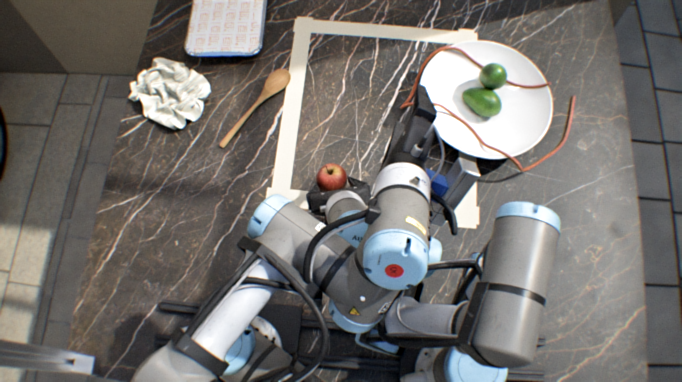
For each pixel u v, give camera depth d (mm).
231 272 1000
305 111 1119
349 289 551
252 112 1108
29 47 1893
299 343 952
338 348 947
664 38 2084
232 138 1100
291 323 939
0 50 1921
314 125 1107
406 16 1203
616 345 932
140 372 507
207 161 1083
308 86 1140
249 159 1082
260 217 580
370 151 1083
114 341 956
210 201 1052
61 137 1955
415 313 641
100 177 1902
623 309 956
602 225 1017
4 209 1860
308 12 1212
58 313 1723
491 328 518
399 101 1123
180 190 1061
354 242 699
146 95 1126
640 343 931
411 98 1125
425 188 562
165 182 1068
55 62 1989
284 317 943
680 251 1752
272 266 555
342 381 926
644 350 926
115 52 1900
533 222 549
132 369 938
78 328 965
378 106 1120
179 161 1084
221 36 1146
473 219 1027
